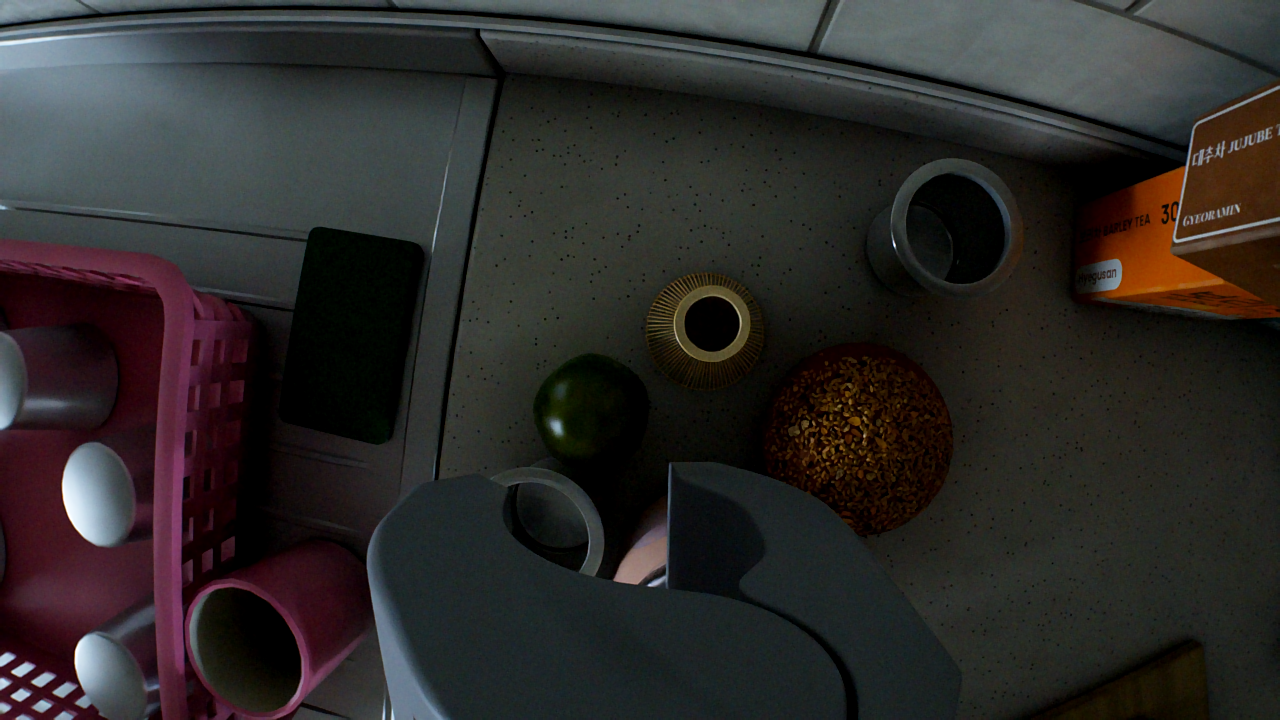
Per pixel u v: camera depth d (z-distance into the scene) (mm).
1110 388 360
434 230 364
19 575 368
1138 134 304
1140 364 360
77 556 367
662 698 76
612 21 301
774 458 320
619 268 361
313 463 367
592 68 337
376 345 356
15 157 364
